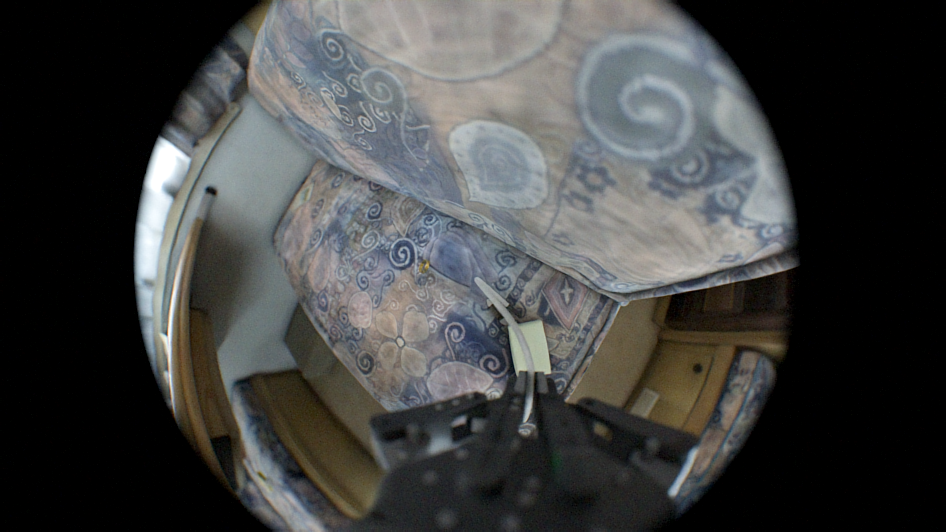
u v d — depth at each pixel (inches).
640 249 3.80
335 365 27.94
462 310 9.73
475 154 4.84
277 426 14.24
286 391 21.67
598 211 3.83
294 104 5.21
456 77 2.57
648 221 2.94
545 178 4.09
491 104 2.90
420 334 9.99
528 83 2.09
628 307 21.67
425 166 6.86
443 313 9.95
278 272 20.18
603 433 16.94
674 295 17.42
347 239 12.27
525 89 2.23
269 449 9.87
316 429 19.54
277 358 23.15
